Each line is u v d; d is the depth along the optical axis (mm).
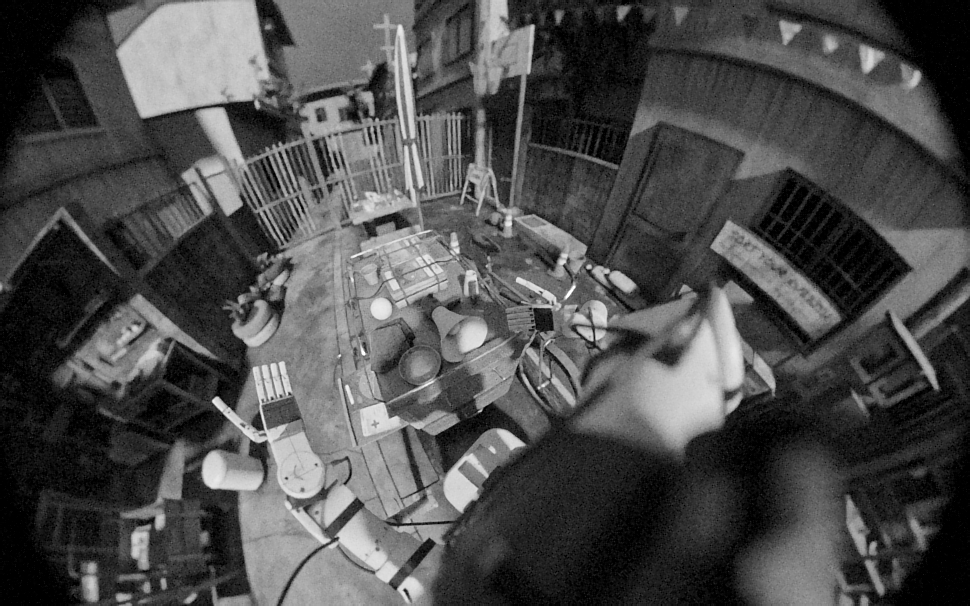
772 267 809
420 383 644
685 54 601
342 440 1215
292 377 1487
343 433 1251
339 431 1255
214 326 1197
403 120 740
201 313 1046
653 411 73
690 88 784
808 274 562
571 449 81
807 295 561
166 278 657
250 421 1124
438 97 4102
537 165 2943
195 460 689
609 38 1085
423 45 3238
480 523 81
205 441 844
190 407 803
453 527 109
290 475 189
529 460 107
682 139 1117
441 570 58
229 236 1640
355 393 934
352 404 893
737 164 813
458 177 5277
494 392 1071
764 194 728
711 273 1464
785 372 854
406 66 543
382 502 975
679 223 1557
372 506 946
